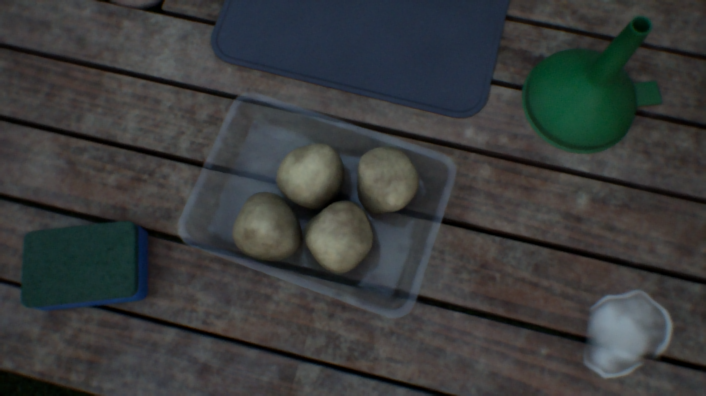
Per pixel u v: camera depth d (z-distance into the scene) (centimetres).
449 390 47.9
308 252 51.3
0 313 50.1
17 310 50.2
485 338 49.0
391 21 57.4
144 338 49.3
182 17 59.1
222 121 54.9
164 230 52.1
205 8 58.4
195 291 50.5
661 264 50.5
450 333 49.2
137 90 56.0
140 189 53.2
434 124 54.5
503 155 54.0
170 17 58.2
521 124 54.4
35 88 56.2
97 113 55.4
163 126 54.9
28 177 53.6
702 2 57.8
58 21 58.3
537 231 51.5
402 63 56.1
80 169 53.8
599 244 51.1
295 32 57.2
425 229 51.7
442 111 54.6
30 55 57.3
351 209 47.0
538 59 56.3
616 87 50.3
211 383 48.2
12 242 51.9
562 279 50.3
